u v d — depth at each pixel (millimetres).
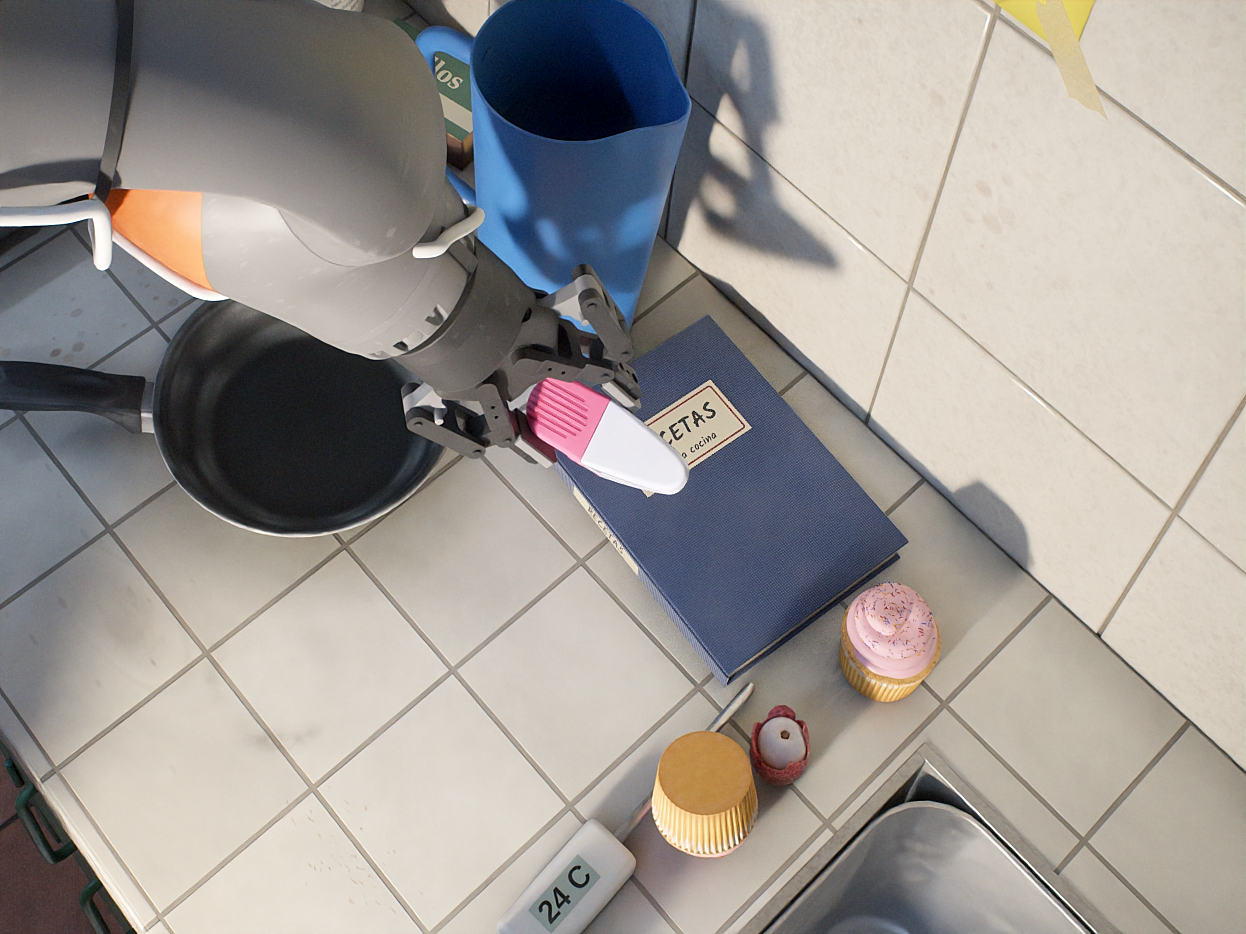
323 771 959
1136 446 910
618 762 969
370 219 690
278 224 692
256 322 1111
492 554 1041
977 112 871
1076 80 803
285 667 993
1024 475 1002
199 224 697
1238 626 921
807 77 966
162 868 924
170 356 1064
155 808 943
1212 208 782
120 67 601
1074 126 823
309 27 659
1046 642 1023
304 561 1033
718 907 925
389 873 928
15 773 1666
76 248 1159
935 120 900
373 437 1077
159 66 611
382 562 1034
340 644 1003
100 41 598
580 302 868
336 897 920
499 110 1050
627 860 919
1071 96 810
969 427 1020
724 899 928
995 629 1026
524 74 1044
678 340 1114
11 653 991
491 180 993
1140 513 937
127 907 913
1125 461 924
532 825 947
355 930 910
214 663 993
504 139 951
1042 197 866
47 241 1161
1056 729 992
